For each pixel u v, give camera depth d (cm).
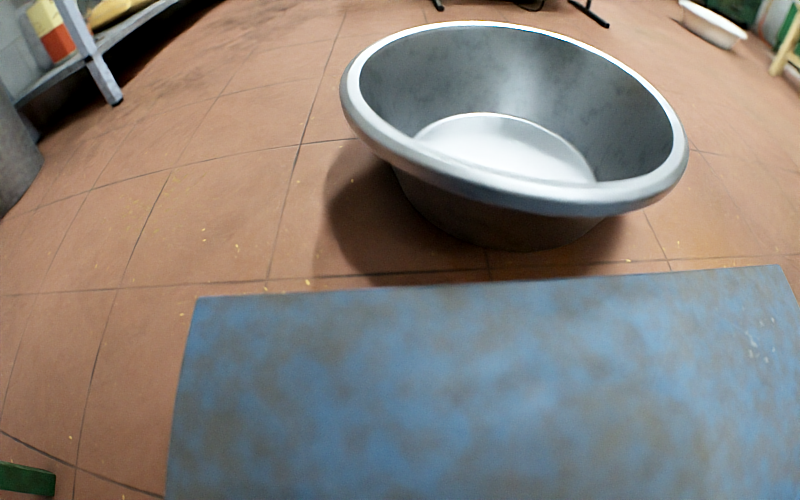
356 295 26.2
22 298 37.6
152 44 109.8
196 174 48.3
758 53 114.4
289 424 21.2
